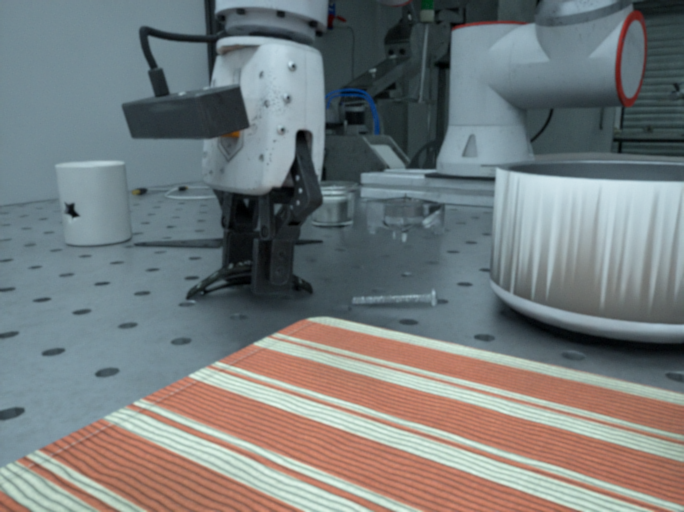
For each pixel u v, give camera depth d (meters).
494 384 0.270
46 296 0.423
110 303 0.405
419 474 0.202
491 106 0.798
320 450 0.218
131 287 0.444
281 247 0.397
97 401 0.263
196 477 0.202
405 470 0.205
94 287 0.445
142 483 0.199
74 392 0.272
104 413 0.252
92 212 0.585
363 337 0.330
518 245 0.340
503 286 0.359
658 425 0.233
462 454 0.214
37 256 0.550
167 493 0.193
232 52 0.392
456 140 0.831
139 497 0.192
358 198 0.933
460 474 0.202
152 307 0.395
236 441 0.224
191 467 0.208
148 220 0.745
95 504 0.188
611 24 0.672
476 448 0.218
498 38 0.776
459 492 0.192
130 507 0.187
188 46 1.155
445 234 0.634
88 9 0.966
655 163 0.414
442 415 0.243
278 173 0.365
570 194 0.305
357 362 0.296
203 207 0.853
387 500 0.189
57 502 0.189
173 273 0.483
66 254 0.557
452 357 0.301
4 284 0.456
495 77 0.779
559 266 0.317
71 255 0.553
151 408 0.251
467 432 0.229
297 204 0.371
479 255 0.535
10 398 0.266
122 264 0.516
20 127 0.895
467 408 0.248
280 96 0.360
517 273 0.343
